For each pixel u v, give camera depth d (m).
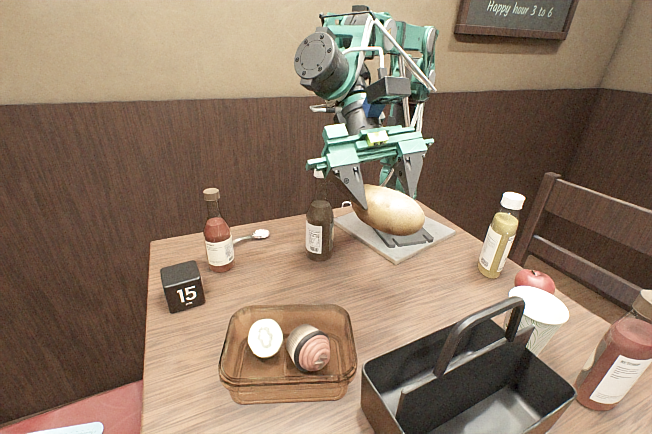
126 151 0.892
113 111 0.838
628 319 0.428
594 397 0.443
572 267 1.013
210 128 0.955
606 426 0.437
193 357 0.509
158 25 0.809
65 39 0.751
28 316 0.983
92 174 0.883
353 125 0.458
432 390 0.362
